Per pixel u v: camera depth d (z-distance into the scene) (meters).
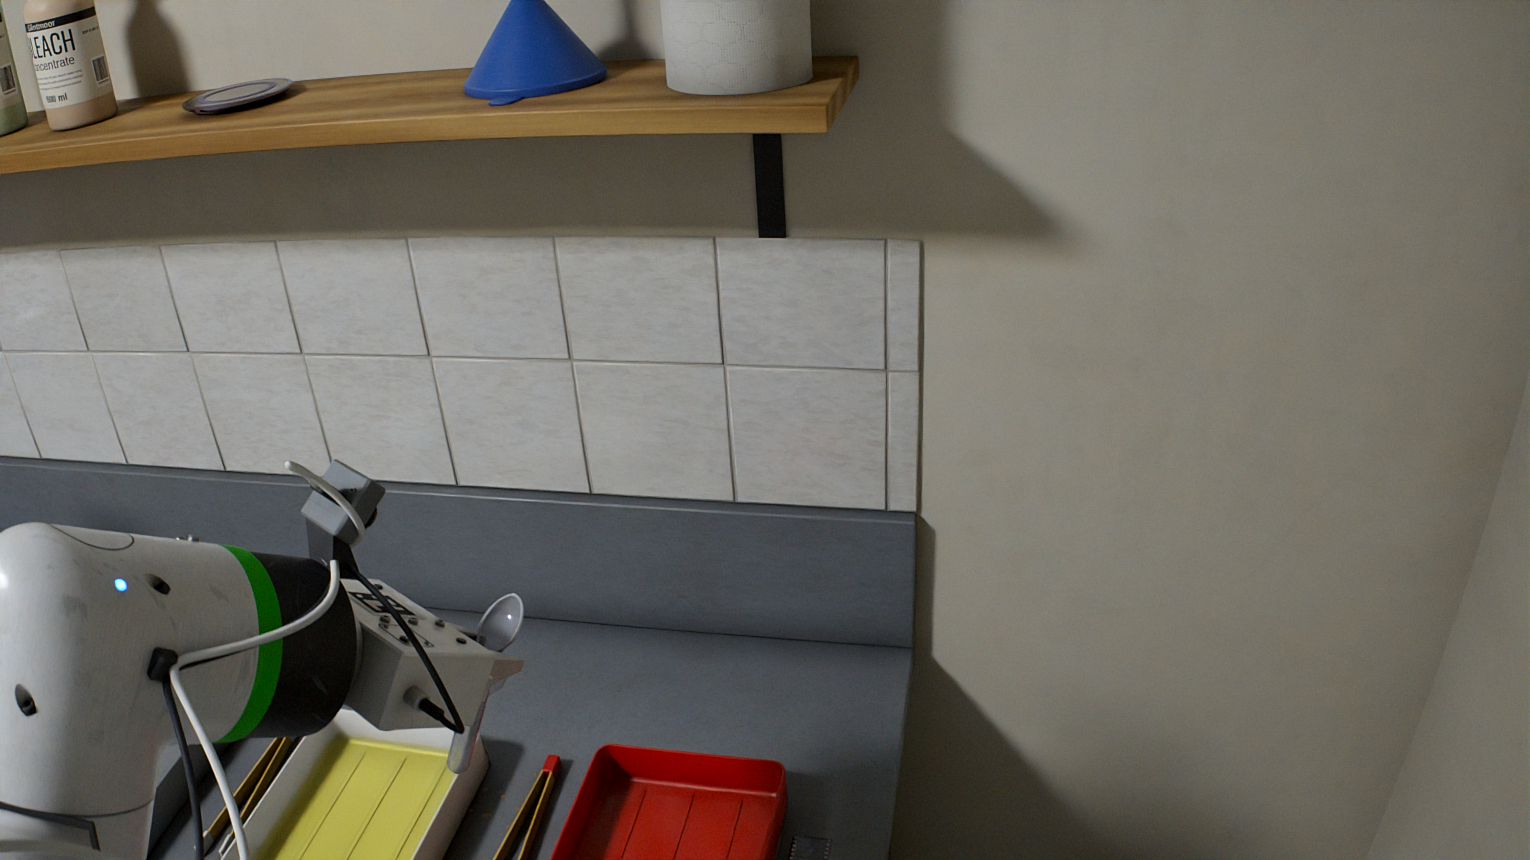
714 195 0.990
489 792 1.032
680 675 1.167
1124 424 1.036
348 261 1.080
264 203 1.067
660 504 1.153
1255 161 0.891
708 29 0.774
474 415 1.148
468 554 1.225
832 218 0.983
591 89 0.841
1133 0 0.844
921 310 1.013
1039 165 0.927
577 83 0.843
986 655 1.202
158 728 0.487
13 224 1.132
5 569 0.438
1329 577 1.081
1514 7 0.782
